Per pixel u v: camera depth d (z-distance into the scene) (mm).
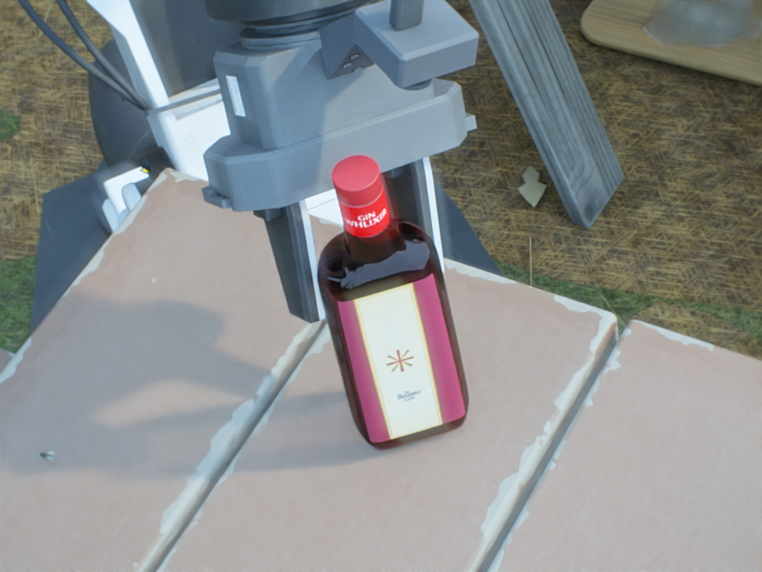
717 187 1878
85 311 913
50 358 896
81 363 890
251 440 841
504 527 798
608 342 855
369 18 649
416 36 643
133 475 839
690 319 1767
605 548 770
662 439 802
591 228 1870
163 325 898
